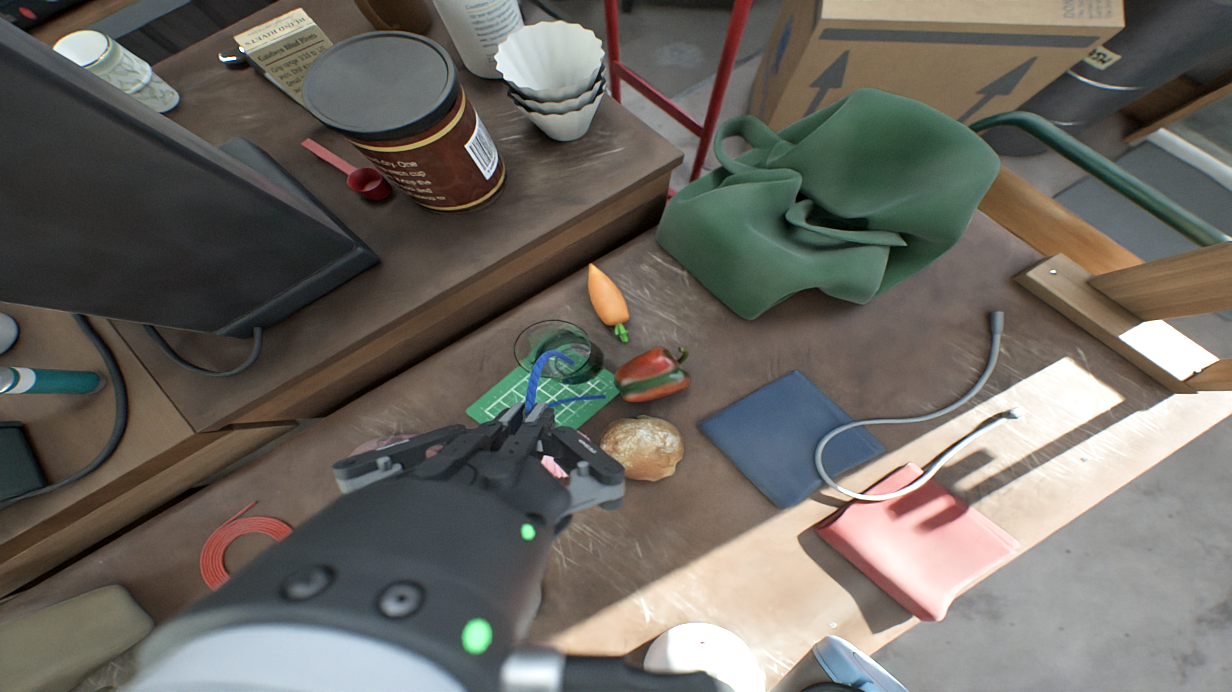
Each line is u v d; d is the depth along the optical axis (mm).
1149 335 417
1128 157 1296
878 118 381
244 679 55
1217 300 361
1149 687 1027
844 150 408
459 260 391
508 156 410
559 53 356
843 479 425
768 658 397
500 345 475
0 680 334
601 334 471
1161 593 1066
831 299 463
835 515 417
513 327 479
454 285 387
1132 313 421
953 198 362
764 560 414
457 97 290
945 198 362
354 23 456
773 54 1146
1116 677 1035
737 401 447
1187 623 1049
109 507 412
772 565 413
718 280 430
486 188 376
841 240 427
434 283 388
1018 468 417
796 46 908
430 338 472
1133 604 1064
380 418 466
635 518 429
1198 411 418
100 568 451
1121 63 973
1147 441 415
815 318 460
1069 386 430
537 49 352
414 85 279
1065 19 732
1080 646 1053
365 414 468
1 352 396
